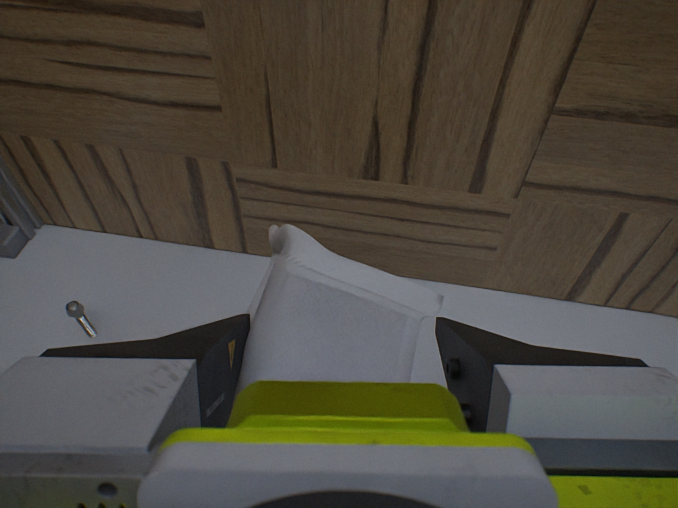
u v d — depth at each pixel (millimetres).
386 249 352
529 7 213
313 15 232
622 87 233
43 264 374
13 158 347
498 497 62
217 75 267
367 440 67
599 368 105
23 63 283
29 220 389
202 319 344
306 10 231
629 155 260
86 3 248
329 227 344
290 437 67
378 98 260
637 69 225
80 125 312
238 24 242
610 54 222
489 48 230
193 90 277
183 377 98
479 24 222
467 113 258
